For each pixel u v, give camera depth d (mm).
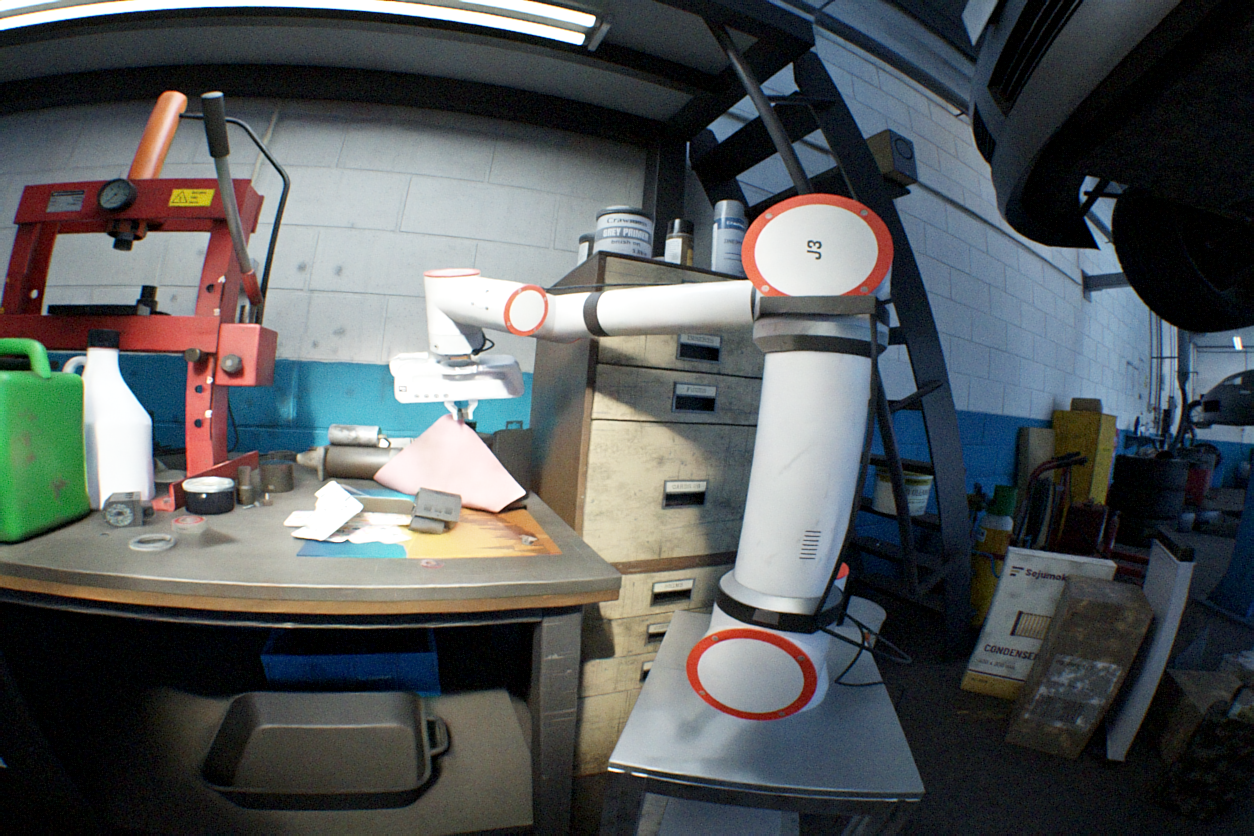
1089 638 789
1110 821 468
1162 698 734
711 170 1379
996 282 2299
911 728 1014
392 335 1234
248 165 1013
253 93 937
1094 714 724
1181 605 634
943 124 2080
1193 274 728
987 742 886
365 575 439
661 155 1306
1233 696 441
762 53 882
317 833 477
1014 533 2466
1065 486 2284
